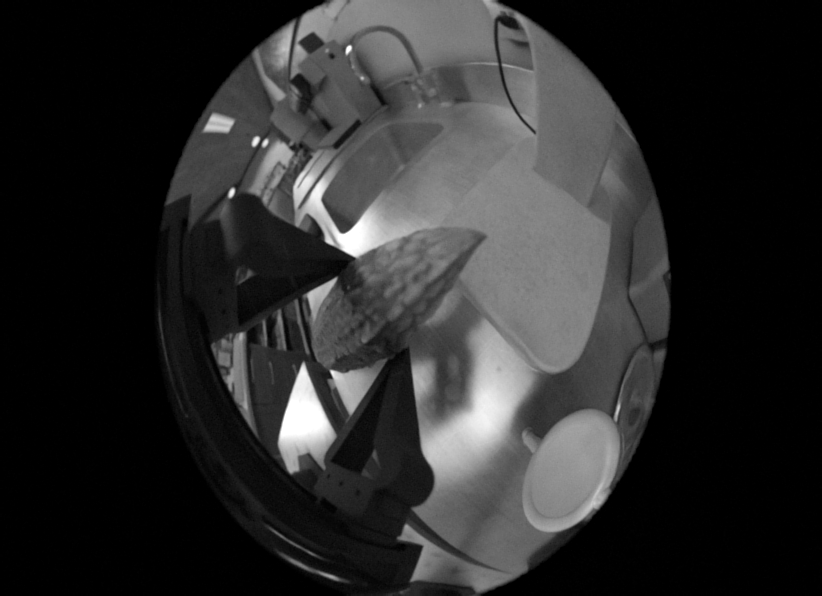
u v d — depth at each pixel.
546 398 0.102
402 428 0.052
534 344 0.093
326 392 0.311
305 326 1.769
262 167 3.609
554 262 0.096
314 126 0.710
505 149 0.183
